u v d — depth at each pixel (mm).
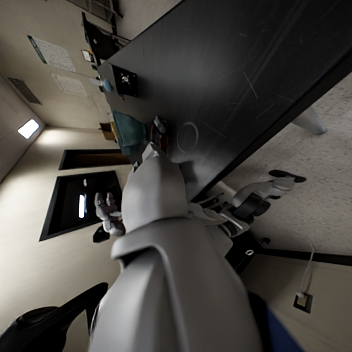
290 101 81
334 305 428
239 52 97
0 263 879
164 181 64
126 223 66
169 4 992
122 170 2209
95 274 947
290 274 643
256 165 824
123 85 317
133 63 297
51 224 1183
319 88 74
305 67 71
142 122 408
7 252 937
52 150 2229
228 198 1184
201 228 53
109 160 3023
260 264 842
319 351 343
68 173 1821
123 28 1958
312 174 594
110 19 1974
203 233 51
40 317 164
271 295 578
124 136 354
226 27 98
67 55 2270
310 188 619
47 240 1060
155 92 248
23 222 1135
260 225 966
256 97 97
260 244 903
